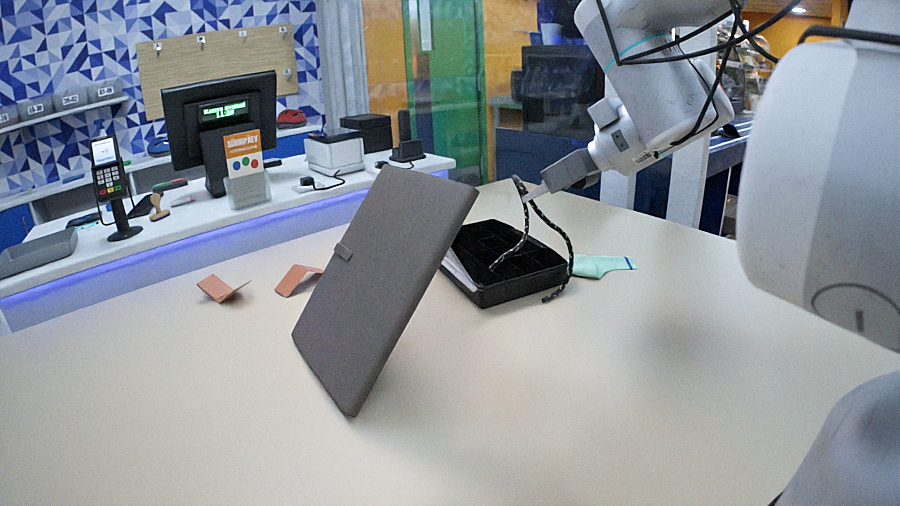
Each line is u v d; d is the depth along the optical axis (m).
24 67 1.722
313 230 1.325
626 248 0.997
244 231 1.184
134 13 2.054
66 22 1.804
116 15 1.987
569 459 0.471
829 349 0.582
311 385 0.610
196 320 0.776
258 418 0.544
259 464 0.470
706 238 1.030
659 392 0.557
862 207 0.106
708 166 1.497
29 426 0.473
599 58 0.510
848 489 0.126
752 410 0.498
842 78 0.114
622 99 0.508
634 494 0.414
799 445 0.427
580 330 0.711
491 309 0.787
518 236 0.982
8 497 0.353
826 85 0.118
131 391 0.576
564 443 0.494
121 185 0.935
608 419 0.523
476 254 0.915
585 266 0.887
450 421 0.541
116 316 0.787
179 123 1.195
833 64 0.119
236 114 1.270
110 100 1.952
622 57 0.473
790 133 0.126
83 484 0.402
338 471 0.467
